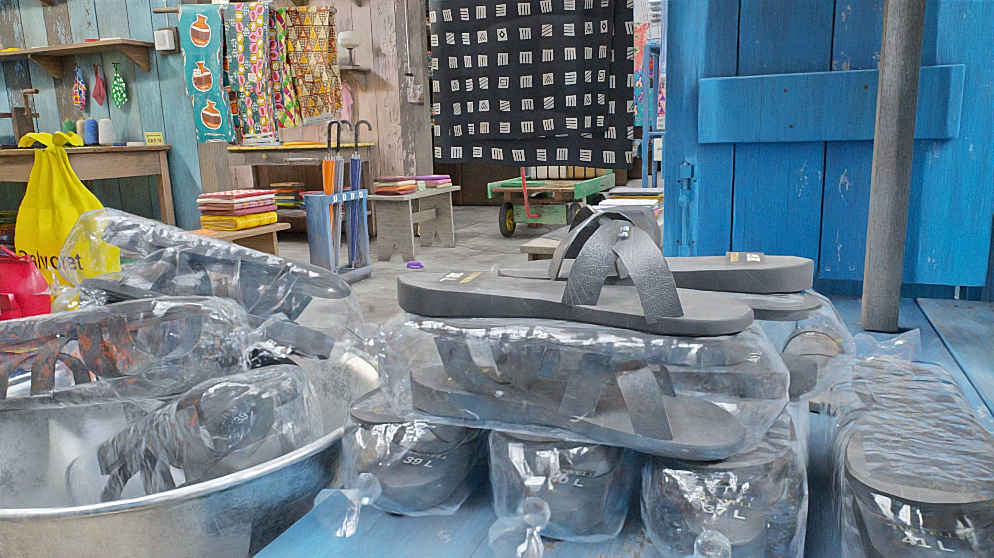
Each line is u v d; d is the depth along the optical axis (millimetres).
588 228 640
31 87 3851
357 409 556
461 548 506
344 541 519
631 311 463
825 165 1173
